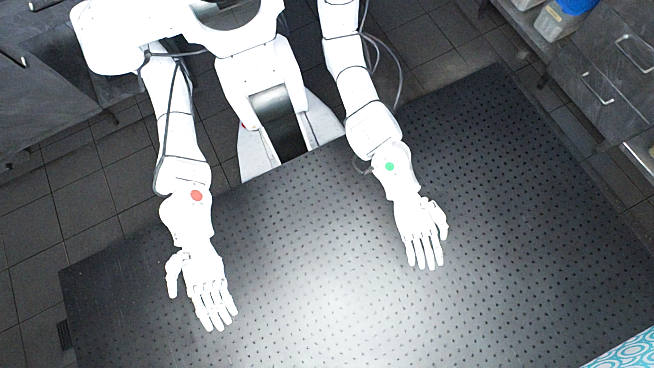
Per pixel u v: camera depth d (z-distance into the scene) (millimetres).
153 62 786
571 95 1758
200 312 667
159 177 767
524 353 925
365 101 771
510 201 1052
